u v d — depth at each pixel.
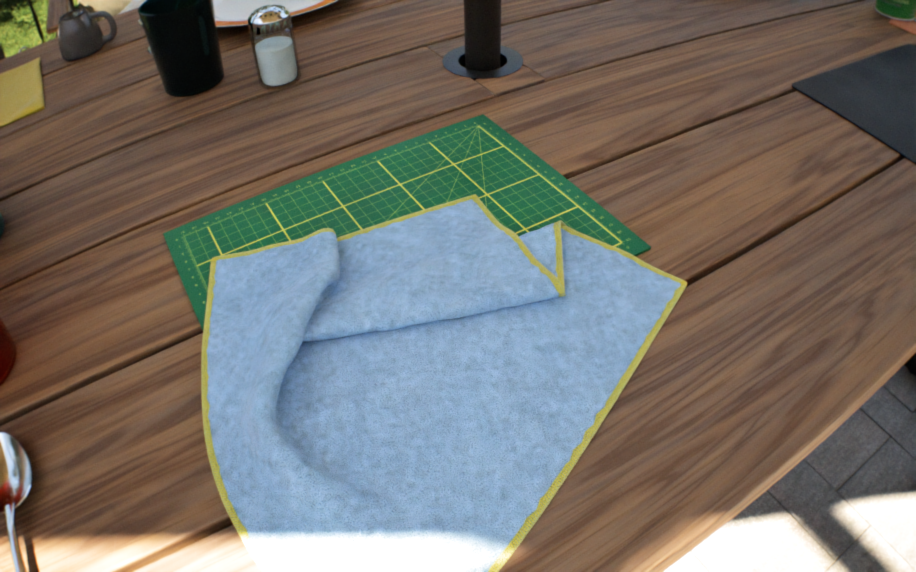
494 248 0.464
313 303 0.412
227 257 0.475
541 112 0.618
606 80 0.664
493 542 0.327
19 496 0.331
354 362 0.406
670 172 0.551
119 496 0.343
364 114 0.620
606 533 0.332
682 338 0.423
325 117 0.619
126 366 0.417
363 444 0.369
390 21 0.777
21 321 0.437
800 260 0.474
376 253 0.475
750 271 0.466
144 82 0.695
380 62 0.698
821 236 0.494
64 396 0.392
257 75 0.687
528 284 0.432
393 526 0.333
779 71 0.695
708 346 0.418
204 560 0.319
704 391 0.393
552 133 0.592
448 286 0.437
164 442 0.370
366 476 0.354
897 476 1.131
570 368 0.405
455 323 0.428
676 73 0.680
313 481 0.337
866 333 0.422
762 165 0.561
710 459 0.360
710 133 0.596
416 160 0.559
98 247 0.494
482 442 0.369
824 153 0.579
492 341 0.420
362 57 0.707
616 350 0.414
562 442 0.369
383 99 0.640
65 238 0.504
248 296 0.446
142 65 0.730
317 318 0.417
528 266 0.450
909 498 1.095
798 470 1.159
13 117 0.660
